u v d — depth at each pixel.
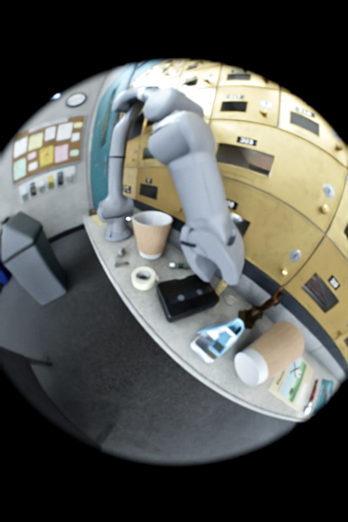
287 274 0.167
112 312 0.801
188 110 0.057
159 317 0.207
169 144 0.085
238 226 0.327
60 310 0.646
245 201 0.180
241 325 0.140
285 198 0.121
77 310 0.713
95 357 0.502
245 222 0.387
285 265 0.166
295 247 0.140
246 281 0.249
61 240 1.311
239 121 0.082
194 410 0.321
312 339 0.117
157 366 0.571
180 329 0.195
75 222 1.447
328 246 0.081
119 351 0.594
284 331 0.120
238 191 0.179
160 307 0.223
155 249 0.296
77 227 1.523
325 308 0.130
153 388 0.441
